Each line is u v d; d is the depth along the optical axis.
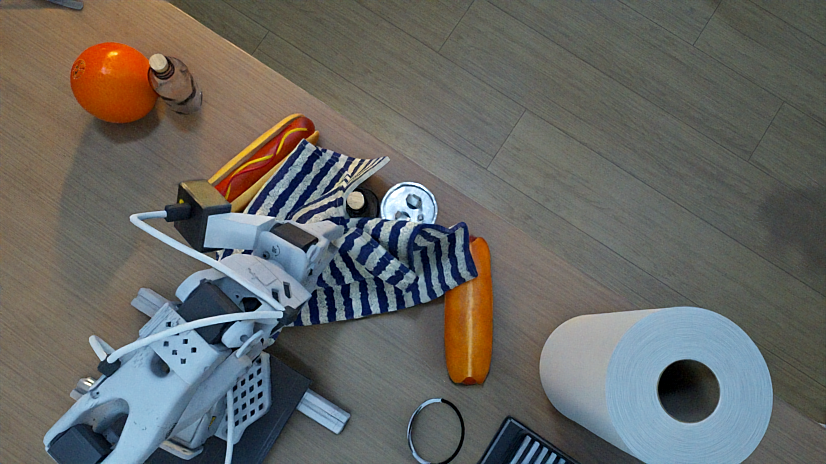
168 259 0.665
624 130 1.620
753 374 0.426
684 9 1.667
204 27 0.701
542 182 1.600
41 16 0.702
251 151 0.651
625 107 1.628
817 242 1.582
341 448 0.639
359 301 0.648
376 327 0.656
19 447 0.638
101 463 0.431
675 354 0.426
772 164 1.609
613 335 0.451
